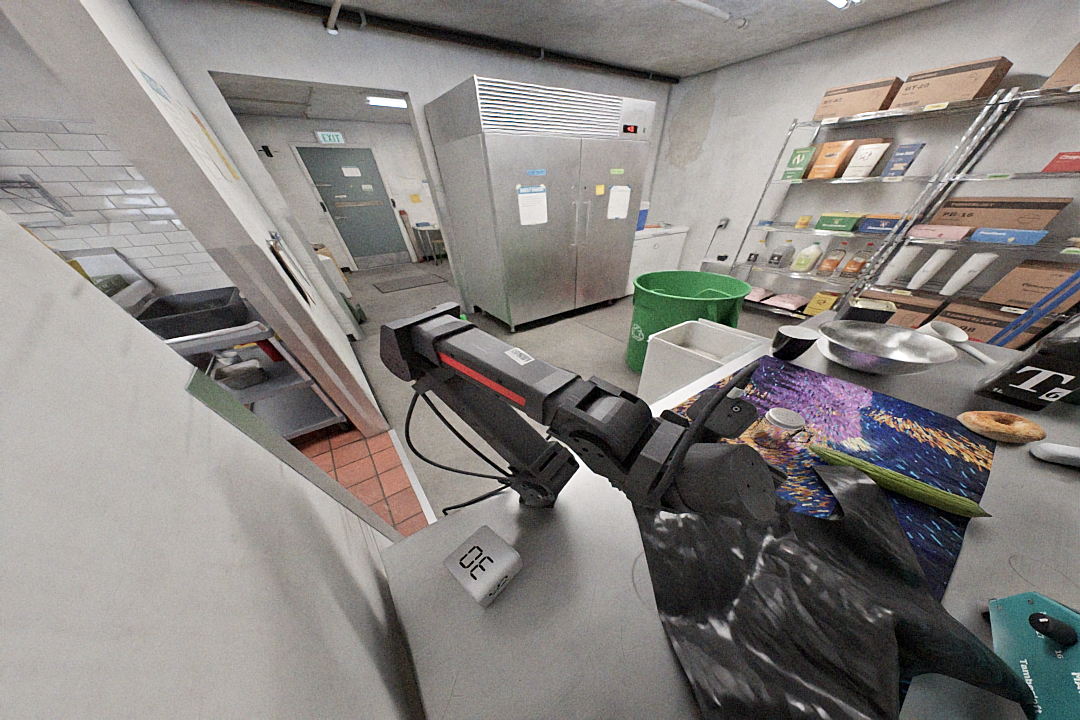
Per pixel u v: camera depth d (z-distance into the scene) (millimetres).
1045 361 560
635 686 290
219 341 1104
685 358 1202
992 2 1597
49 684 100
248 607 188
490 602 344
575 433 242
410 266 5193
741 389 275
